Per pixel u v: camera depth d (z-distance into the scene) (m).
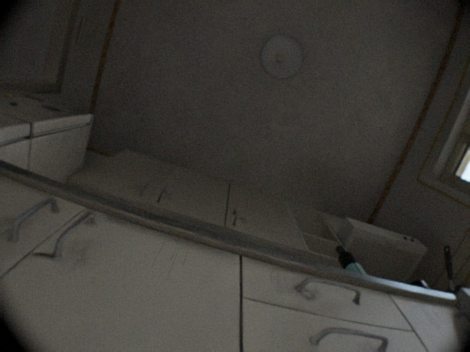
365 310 0.569
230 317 0.433
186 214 1.219
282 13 2.137
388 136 2.461
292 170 2.546
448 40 2.192
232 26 2.164
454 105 1.979
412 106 2.378
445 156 2.009
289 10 2.130
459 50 2.037
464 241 1.542
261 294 0.517
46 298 0.332
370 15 2.141
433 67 2.269
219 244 0.620
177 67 2.254
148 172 1.537
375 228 1.569
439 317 0.620
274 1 2.108
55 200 0.509
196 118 2.386
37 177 0.583
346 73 2.288
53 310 0.320
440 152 2.010
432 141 2.138
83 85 2.025
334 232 1.663
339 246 1.002
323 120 2.409
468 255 1.475
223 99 2.341
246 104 2.357
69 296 0.353
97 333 0.318
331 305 0.552
